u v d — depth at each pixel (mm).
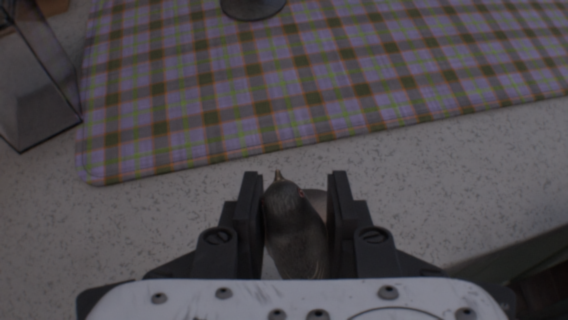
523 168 306
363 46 360
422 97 333
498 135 320
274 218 147
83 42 373
